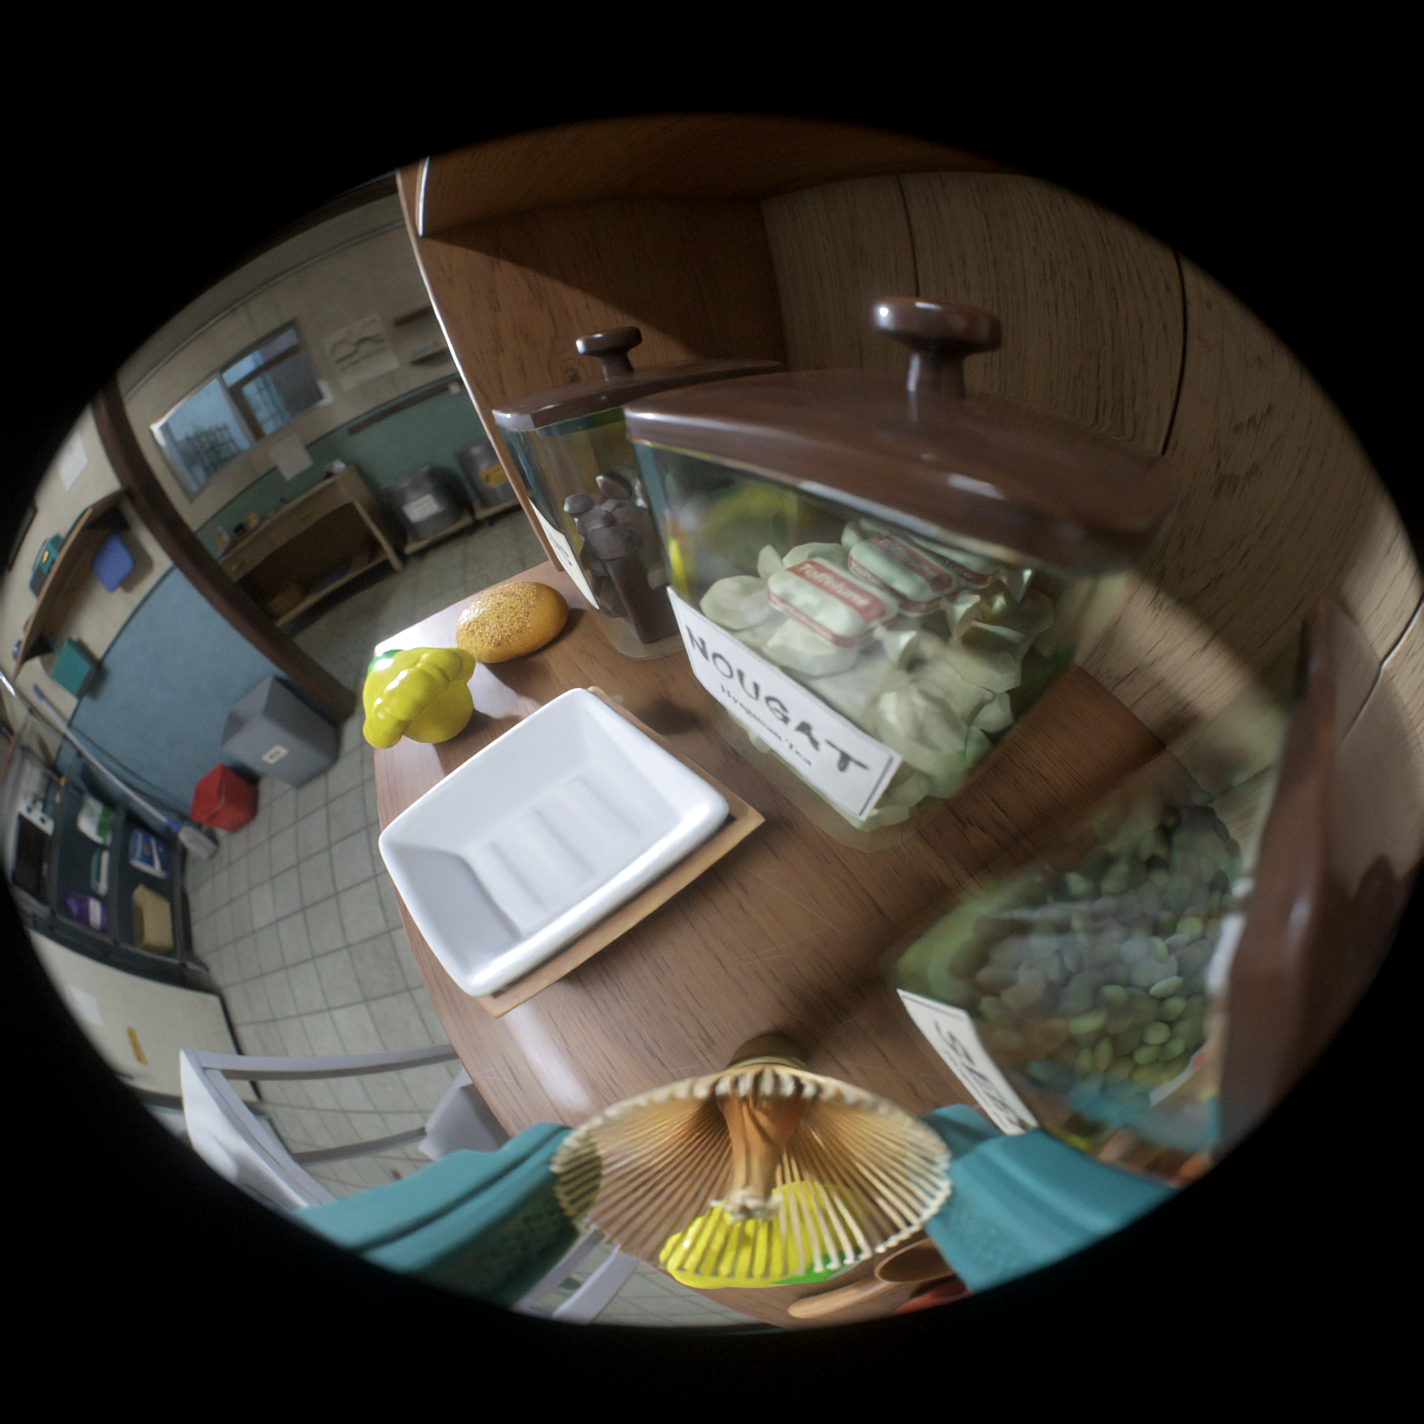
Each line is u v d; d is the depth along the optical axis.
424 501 1.873
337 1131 0.402
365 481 1.815
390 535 2.055
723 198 0.074
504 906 0.145
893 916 0.146
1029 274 0.053
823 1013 0.127
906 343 0.053
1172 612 0.128
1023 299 0.070
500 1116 0.102
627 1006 0.137
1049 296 0.058
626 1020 0.133
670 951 0.149
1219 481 0.067
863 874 0.158
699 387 0.083
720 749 0.201
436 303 0.101
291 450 1.323
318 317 0.646
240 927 0.865
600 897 0.119
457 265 0.080
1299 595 0.055
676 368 0.128
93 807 0.496
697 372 0.115
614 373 0.136
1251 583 0.079
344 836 1.079
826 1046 0.118
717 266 0.138
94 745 0.529
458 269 0.084
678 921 0.157
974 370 0.132
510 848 0.159
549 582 0.307
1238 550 0.077
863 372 0.092
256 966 0.773
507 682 0.247
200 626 0.758
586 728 0.171
